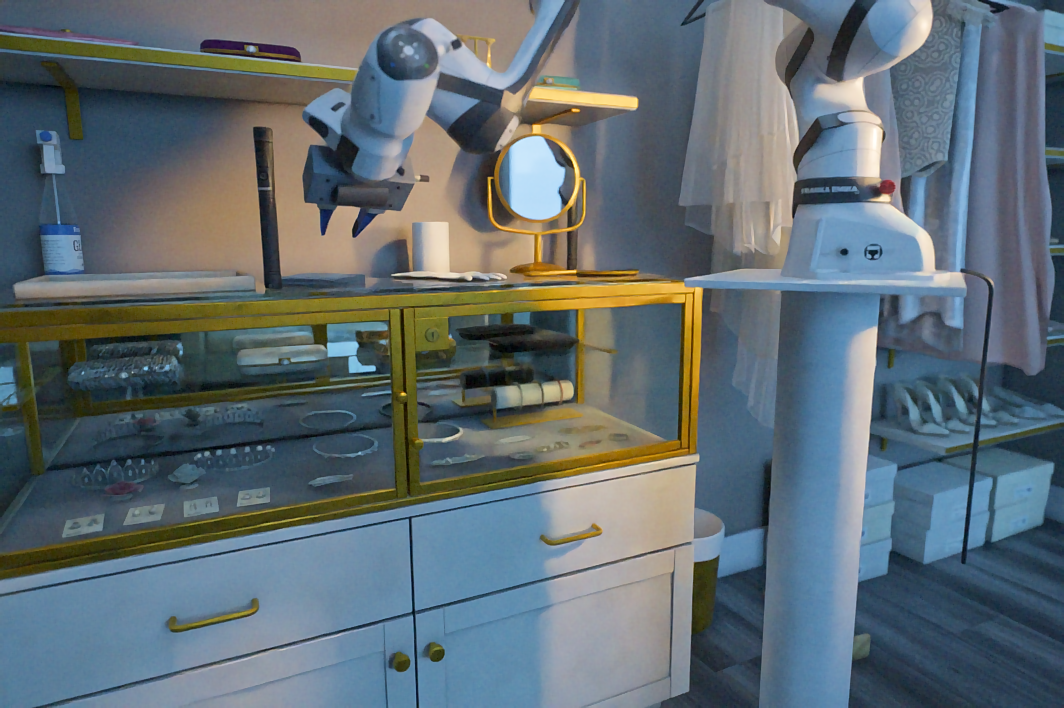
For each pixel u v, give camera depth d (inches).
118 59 41.06
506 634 48.26
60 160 45.40
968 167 63.88
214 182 52.70
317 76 46.09
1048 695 61.10
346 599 42.52
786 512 40.58
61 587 35.50
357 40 55.84
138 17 49.03
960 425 85.56
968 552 88.59
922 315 69.48
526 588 48.24
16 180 47.27
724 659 66.52
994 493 90.67
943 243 65.79
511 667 48.86
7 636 34.74
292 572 40.77
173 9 49.90
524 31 62.09
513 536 47.26
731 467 81.41
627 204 69.64
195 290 38.89
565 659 50.91
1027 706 59.69
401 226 59.65
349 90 49.36
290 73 45.33
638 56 67.73
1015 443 102.98
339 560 41.95
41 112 47.34
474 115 31.54
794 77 38.86
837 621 40.34
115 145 49.52
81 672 36.49
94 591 36.21
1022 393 101.55
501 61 61.53
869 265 36.38
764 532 84.75
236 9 51.69
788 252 39.69
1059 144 94.74
